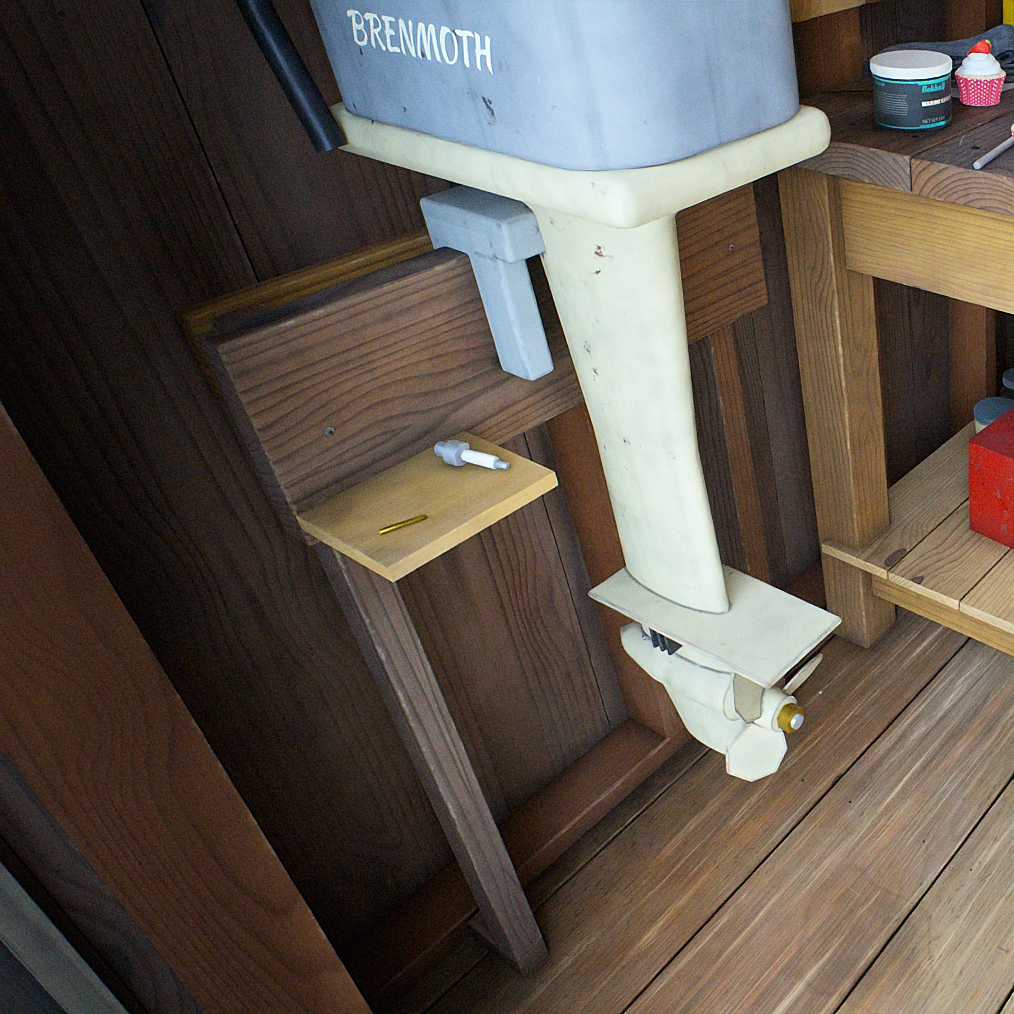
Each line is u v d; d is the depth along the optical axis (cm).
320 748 122.0
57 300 88.6
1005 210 119.6
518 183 77.1
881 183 128.0
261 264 101.3
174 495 100.8
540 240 92.6
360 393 89.0
